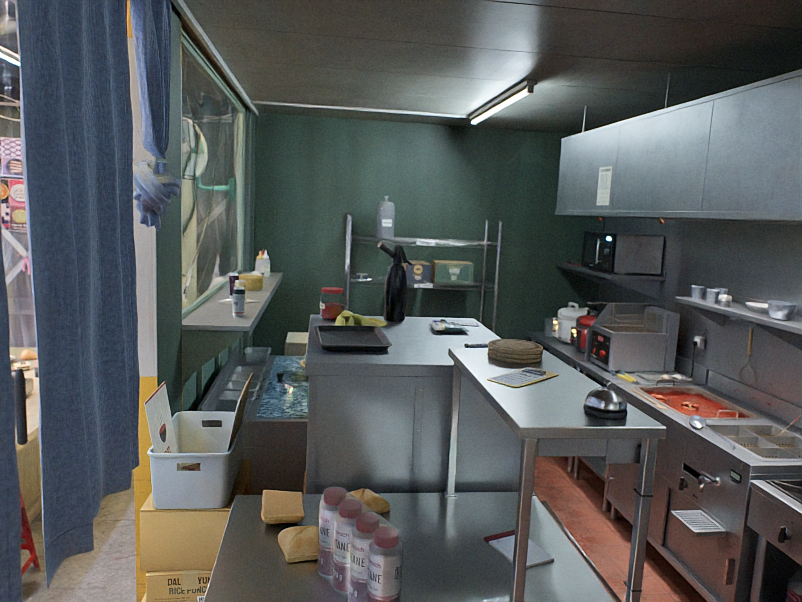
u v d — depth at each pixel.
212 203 6.331
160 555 1.905
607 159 3.410
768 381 3.322
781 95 2.122
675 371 4.138
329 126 4.918
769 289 3.334
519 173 5.165
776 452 2.793
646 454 1.183
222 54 3.001
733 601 2.649
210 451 2.257
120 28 1.510
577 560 1.508
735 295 3.599
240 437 2.152
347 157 4.970
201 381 3.141
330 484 1.838
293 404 2.997
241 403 1.978
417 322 2.503
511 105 4.004
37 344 1.065
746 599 2.655
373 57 2.921
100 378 1.442
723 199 2.413
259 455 2.780
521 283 5.308
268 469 2.795
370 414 1.822
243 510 1.677
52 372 1.174
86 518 1.257
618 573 3.226
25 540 3.273
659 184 2.876
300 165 4.934
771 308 2.956
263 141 4.871
